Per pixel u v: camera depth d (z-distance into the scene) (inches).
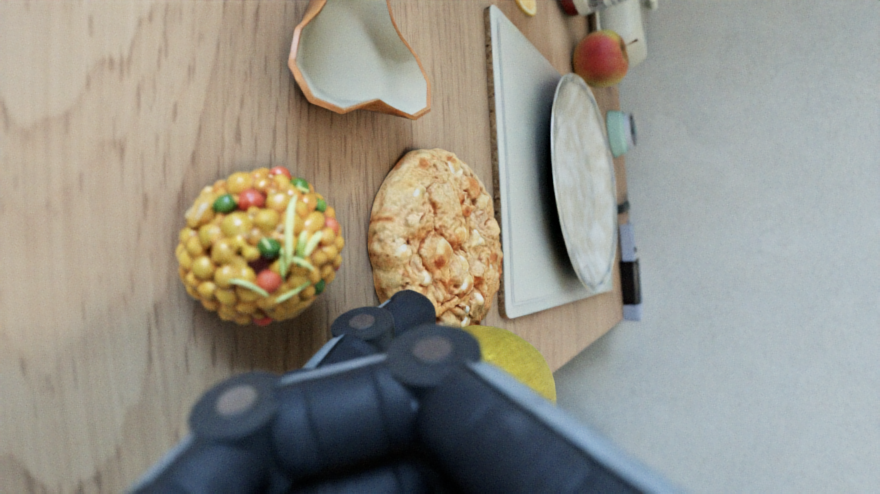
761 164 21.19
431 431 2.36
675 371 24.38
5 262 2.97
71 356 3.31
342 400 2.46
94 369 3.45
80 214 3.41
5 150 2.98
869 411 18.75
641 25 18.71
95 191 3.51
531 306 11.04
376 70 6.40
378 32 6.10
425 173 6.80
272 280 3.62
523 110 11.17
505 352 5.89
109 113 3.61
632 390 25.99
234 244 3.43
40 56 3.17
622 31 18.59
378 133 6.76
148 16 3.88
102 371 3.50
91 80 3.48
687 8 22.79
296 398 2.44
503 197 9.93
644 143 24.86
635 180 25.34
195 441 2.18
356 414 2.44
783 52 20.18
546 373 6.23
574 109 14.07
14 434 2.96
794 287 20.56
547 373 6.27
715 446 23.10
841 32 18.64
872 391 18.66
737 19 21.32
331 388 2.50
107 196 3.59
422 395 2.52
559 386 29.04
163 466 2.03
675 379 24.39
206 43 4.39
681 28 23.08
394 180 6.50
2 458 2.89
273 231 3.64
